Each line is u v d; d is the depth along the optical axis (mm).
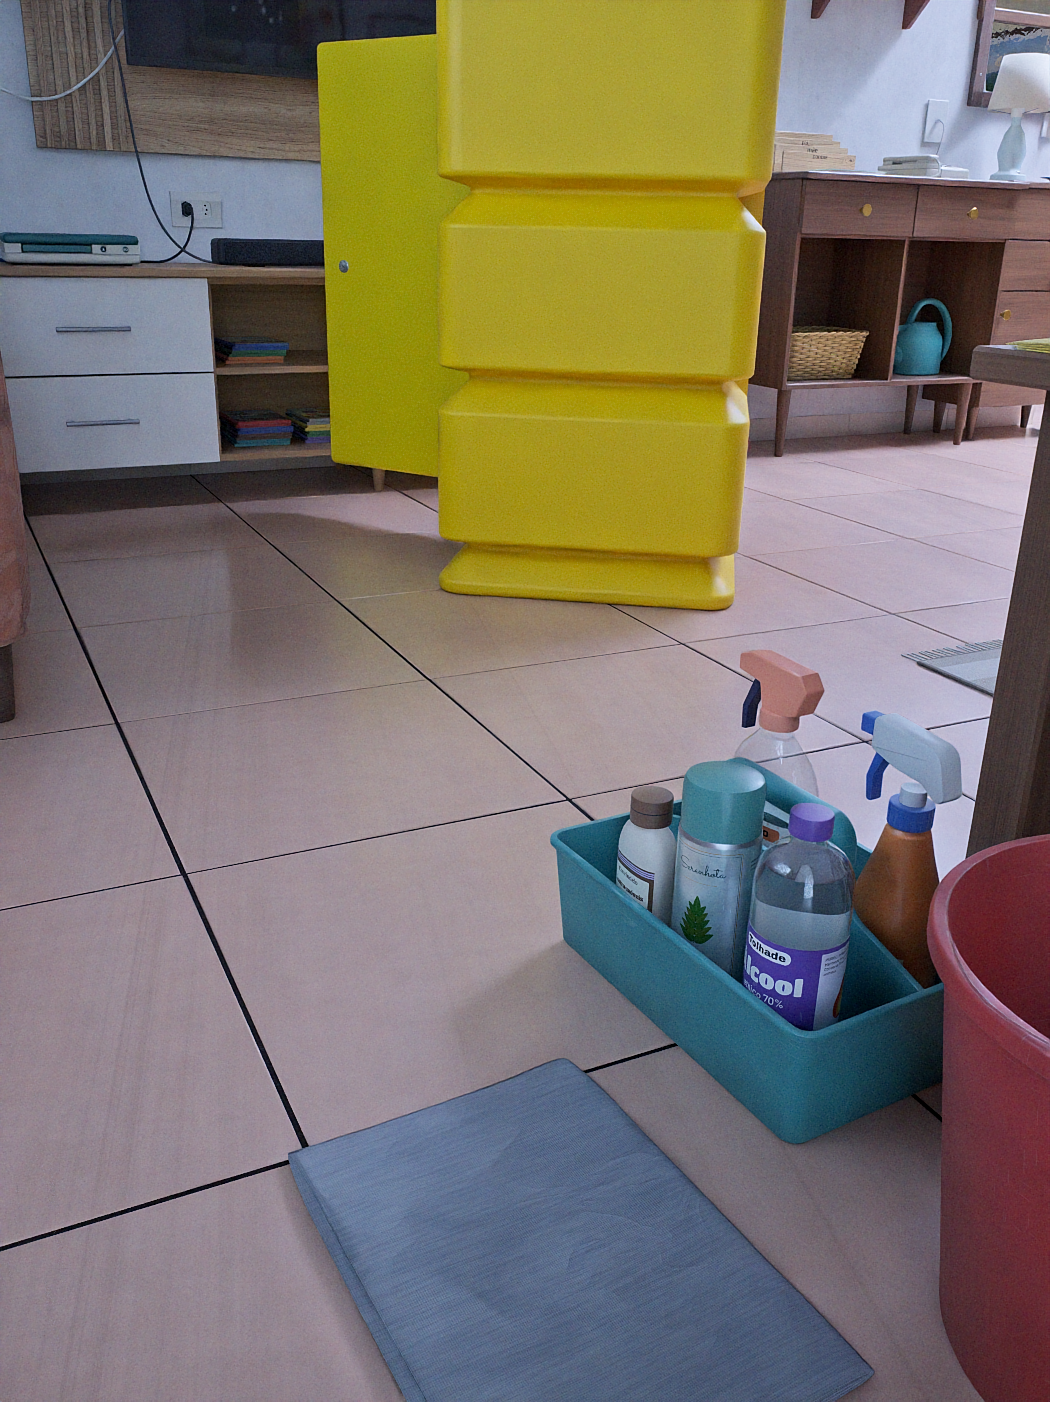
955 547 2574
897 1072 885
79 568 2259
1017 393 3962
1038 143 3989
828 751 1527
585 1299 721
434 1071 927
